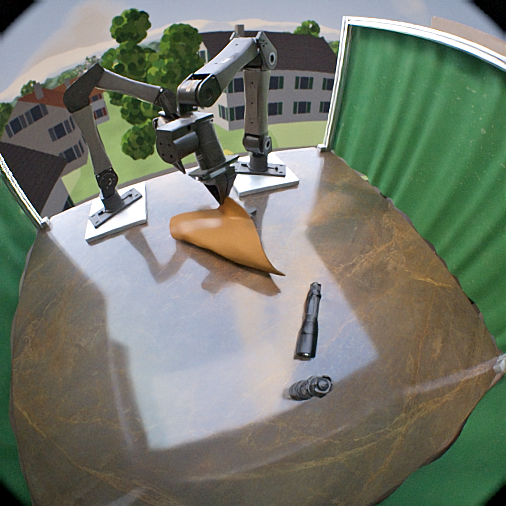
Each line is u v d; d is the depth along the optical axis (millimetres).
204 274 509
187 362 390
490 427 182
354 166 792
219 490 243
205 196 679
